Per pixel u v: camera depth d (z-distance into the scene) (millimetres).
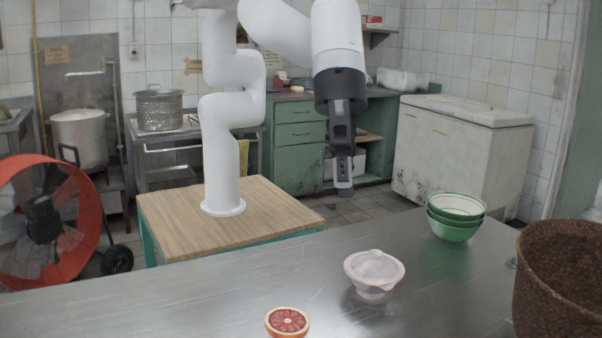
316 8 557
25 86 2374
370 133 3468
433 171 2834
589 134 2645
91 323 587
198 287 712
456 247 883
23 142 2473
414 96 3004
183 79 2929
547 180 2626
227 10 882
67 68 2483
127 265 2015
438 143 2755
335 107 472
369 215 2918
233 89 3150
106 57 2523
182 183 2827
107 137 2772
